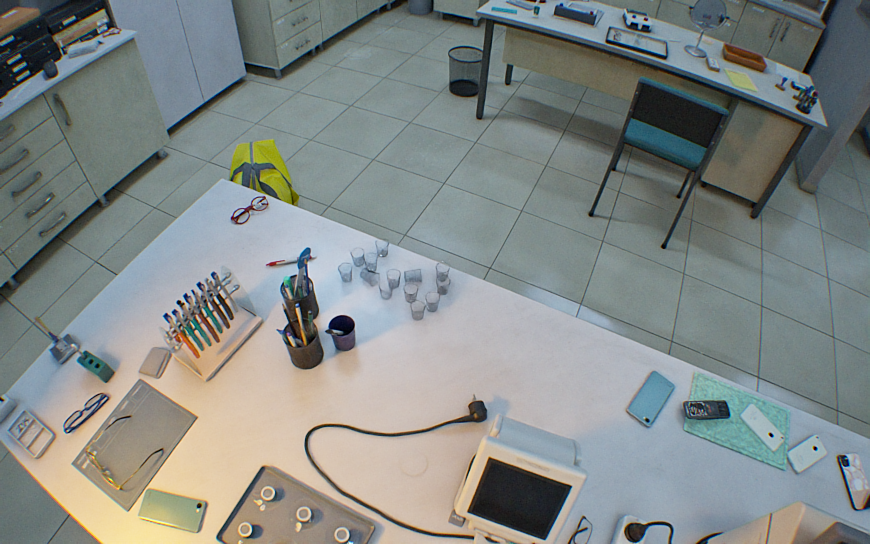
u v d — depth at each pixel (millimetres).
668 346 2063
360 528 890
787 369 1982
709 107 1864
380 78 3456
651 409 1055
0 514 1461
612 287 2268
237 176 2234
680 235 2513
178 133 3009
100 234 2413
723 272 2353
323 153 2857
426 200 2609
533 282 2275
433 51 3772
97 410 1011
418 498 936
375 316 1213
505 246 2414
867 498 879
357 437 1015
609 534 887
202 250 1338
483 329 1197
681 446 1004
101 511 869
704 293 2260
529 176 2768
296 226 1403
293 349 1045
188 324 1066
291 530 880
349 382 1097
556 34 2424
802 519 594
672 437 1019
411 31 4030
